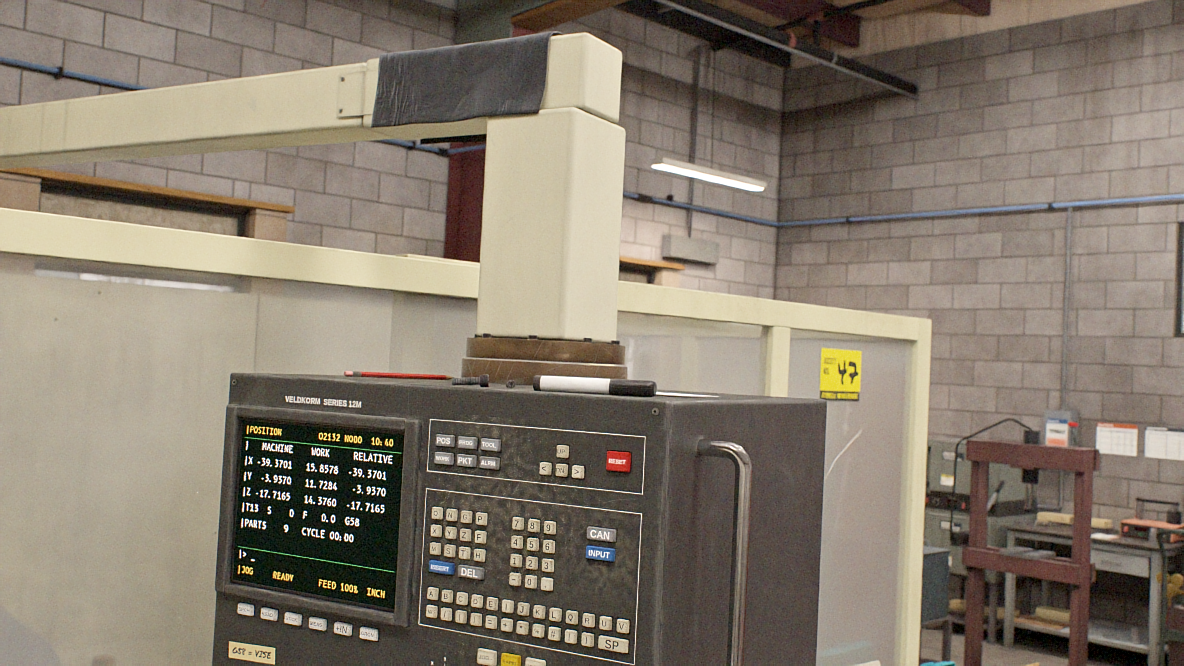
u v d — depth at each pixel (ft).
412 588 4.142
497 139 5.304
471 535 4.032
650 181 30.609
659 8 30.277
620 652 3.730
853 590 23.027
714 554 4.099
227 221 22.471
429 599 4.102
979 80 29.953
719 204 32.595
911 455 10.936
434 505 4.116
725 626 4.212
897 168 31.572
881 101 32.084
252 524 4.526
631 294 8.231
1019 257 28.860
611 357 5.176
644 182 30.448
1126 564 24.273
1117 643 24.503
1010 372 28.828
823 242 33.206
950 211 30.119
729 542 4.226
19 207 19.394
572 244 5.108
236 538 4.562
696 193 31.903
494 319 5.251
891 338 10.818
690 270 31.750
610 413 3.800
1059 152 28.268
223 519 4.556
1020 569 20.532
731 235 32.994
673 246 30.744
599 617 3.775
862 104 32.537
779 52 34.112
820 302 33.147
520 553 3.934
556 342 5.021
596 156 5.271
